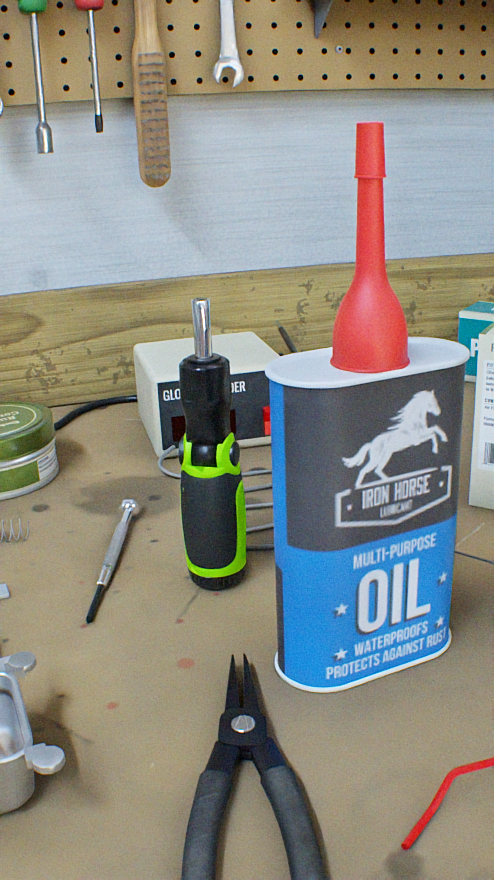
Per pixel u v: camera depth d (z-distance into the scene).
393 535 0.408
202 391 0.473
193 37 0.764
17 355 0.835
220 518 0.499
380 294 0.376
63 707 0.423
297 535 0.398
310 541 0.396
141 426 0.801
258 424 0.729
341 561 0.399
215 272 0.876
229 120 0.822
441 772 0.369
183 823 0.348
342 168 0.868
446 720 0.402
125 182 0.820
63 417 0.814
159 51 0.741
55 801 0.362
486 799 0.352
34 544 0.589
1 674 0.392
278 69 0.795
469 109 0.878
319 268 0.882
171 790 0.367
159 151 0.776
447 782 0.346
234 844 0.336
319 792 0.362
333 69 0.807
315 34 0.790
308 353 0.408
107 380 0.868
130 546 0.581
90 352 0.852
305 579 0.404
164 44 0.760
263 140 0.838
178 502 0.643
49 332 0.835
